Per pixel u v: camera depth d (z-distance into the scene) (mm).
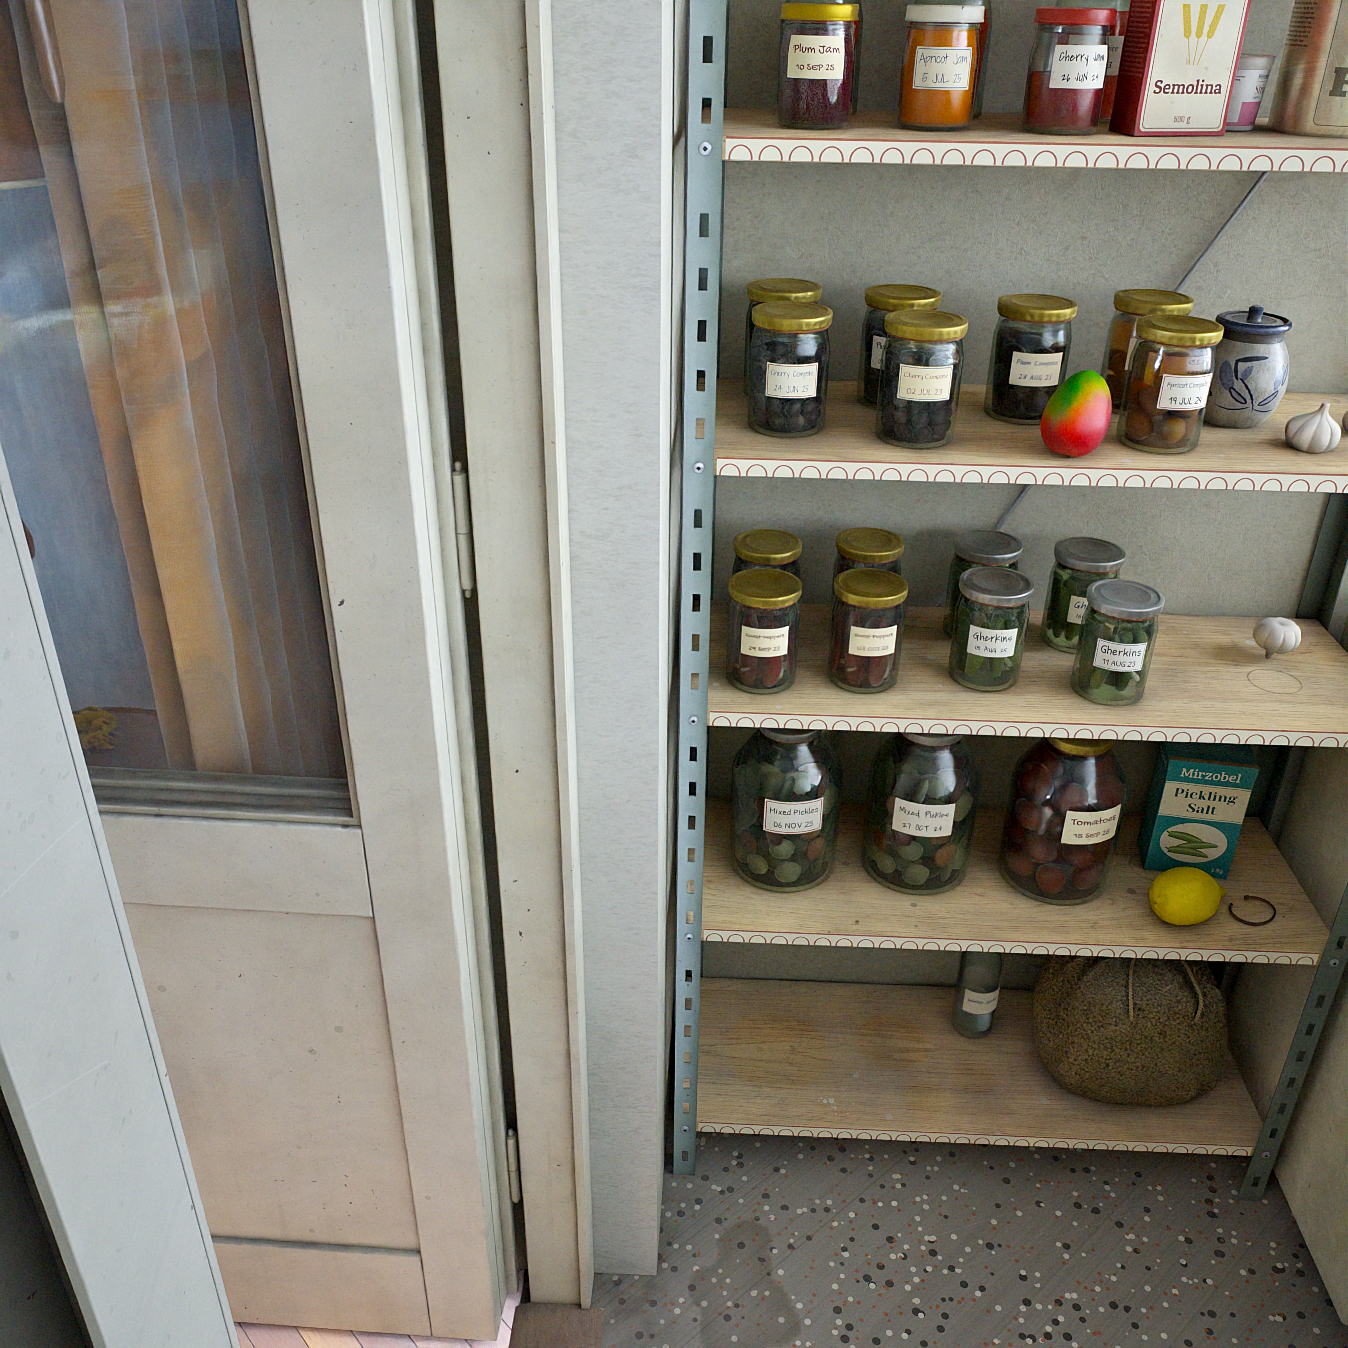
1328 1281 1651
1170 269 1487
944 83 1184
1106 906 1667
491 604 1148
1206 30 1155
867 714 1452
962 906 1663
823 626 1650
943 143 1147
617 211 1027
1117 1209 1802
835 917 1639
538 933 1339
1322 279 1486
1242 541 1652
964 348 1544
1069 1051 1786
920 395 1300
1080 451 1297
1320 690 1517
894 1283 1694
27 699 194
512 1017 1401
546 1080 1448
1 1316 255
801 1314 1653
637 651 1228
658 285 1054
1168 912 1605
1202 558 1666
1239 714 1464
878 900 1671
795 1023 1965
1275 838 1882
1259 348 1360
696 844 1545
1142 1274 1711
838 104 1197
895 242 1486
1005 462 1299
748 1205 1799
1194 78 1174
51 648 200
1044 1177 1848
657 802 1315
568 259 1047
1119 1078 1762
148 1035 240
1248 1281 1704
